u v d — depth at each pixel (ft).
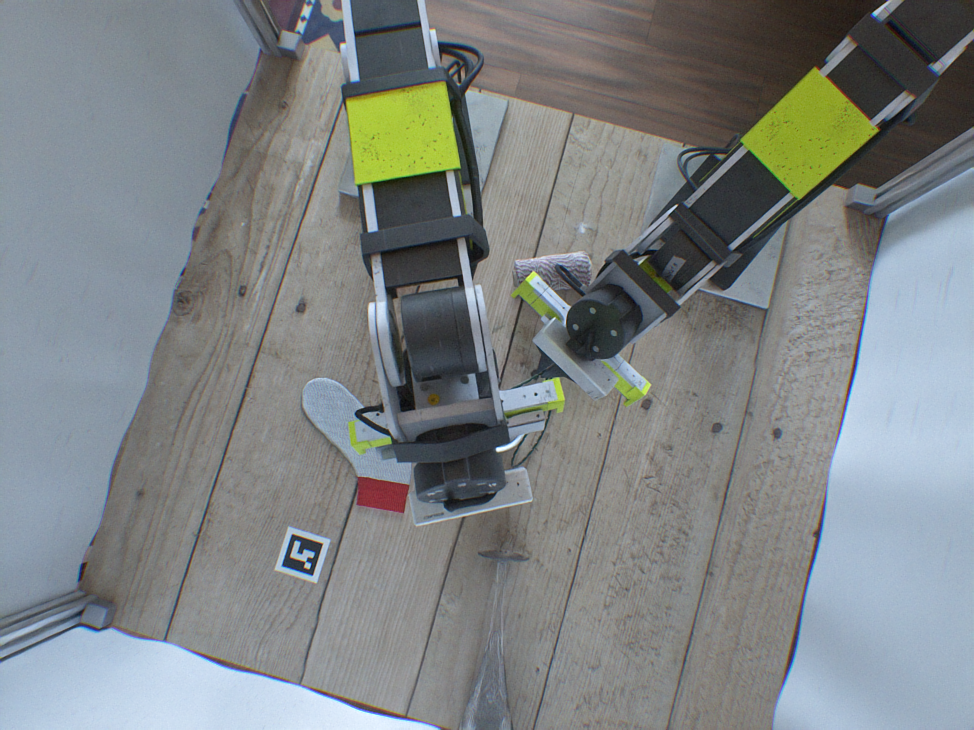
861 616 2.319
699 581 2.740
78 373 2.363
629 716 2.674
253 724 2.292
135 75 2.221
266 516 2.774
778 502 2.780
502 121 2.957
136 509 2.777
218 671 2.645
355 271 2.904
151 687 2.339
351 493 2.786
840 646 2.399
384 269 1.269
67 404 2.356
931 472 2.149
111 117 2.180
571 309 1.912
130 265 2.530
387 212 1.306
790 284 2.897
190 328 2.873
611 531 2.766
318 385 2.832
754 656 2.702
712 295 2.891
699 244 1.805
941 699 1.842
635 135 2.983
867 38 1.468
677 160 2.747
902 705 1.998
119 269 2.464
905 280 2.623
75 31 1.898
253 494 2.785
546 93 5.879
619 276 1.903
